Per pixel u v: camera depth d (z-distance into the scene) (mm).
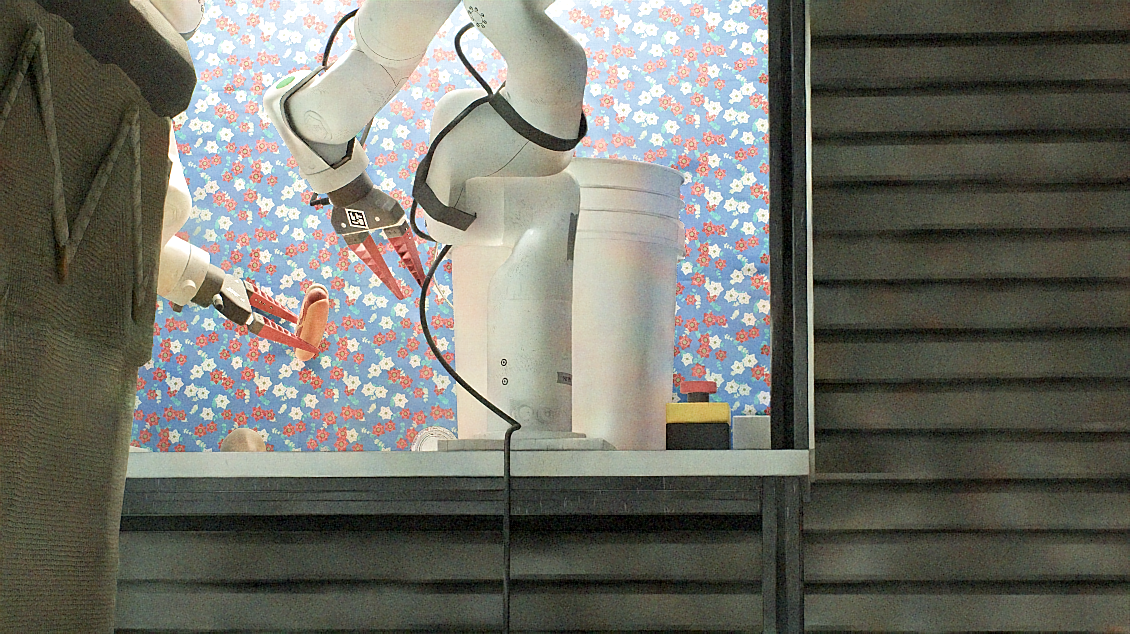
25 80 483
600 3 3560
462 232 2757
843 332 3778
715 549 3747
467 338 3061
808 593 3730
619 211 3012
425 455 2678
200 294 3157
